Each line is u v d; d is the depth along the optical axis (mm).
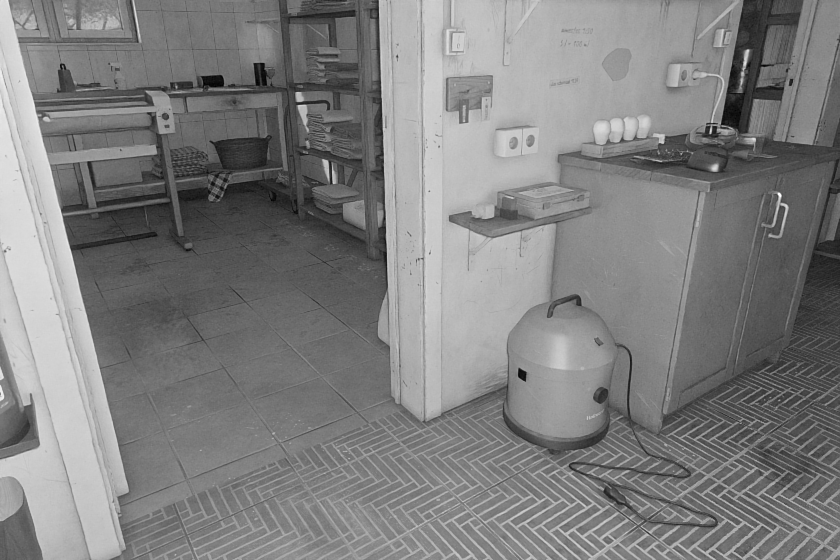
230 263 3579
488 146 1857
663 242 1796
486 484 1765
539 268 2178
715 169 1721
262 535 1593
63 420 1355
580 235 2063
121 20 4871
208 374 2374
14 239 1195
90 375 1576
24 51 4455
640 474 1801
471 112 1778
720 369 2076
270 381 2319
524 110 1899
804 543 1553
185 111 4669
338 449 1925
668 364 1878
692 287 1772
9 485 1288
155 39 4921
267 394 2233
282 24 3922
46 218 1343
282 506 1692
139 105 3492
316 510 1675
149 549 1556
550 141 2010
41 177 1379
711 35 2350
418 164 1726
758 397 2182
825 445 1923
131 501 1719
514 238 2052
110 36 4843
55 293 1278
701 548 1539
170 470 1841
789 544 1550
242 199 5063
